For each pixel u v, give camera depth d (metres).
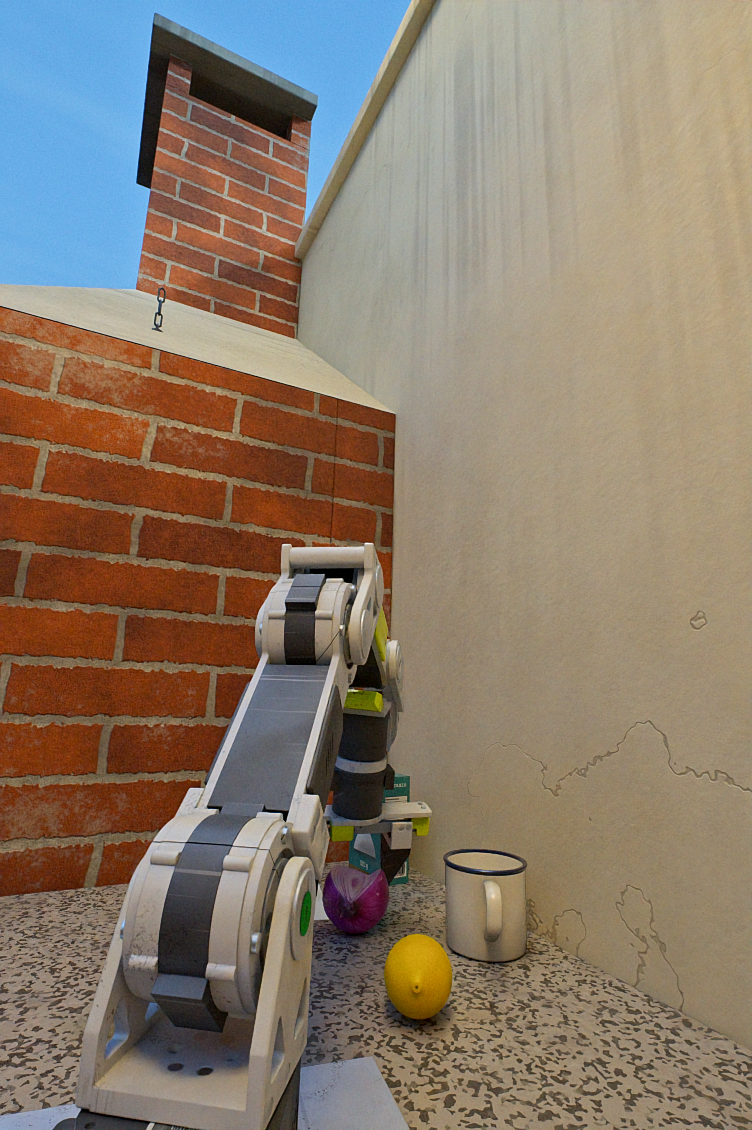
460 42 1.058
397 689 0.614
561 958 0.552
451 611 0.842
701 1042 0.420
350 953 0.549
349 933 0.596
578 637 0.616
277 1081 0.231
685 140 0.575
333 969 0.516
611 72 0.684
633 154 0.636
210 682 0.848
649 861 0.509
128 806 0.770
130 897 0.246
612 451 0.607
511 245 0.825
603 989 0.494
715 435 0.505
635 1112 0.345
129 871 0.756
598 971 0.527
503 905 0.548
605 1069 0.385
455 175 1.008
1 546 0.762
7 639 0.745
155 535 0.854
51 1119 0.312
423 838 0.831
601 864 0.553
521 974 0.517
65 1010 0.437
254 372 1.004
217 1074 0.237
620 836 0.538
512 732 0.690
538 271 0.761
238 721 0.355
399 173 1.242
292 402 1.001
